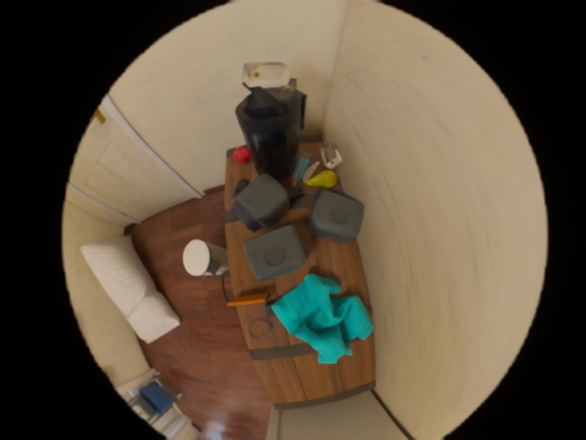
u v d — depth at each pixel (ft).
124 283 1.397
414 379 0.642
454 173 0.418
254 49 0.592
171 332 2.238
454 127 0.304
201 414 1.445
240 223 1.417
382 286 1.313
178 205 2.946
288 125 0.876
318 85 1.244
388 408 0.843
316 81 1.180
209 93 0.954
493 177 0.201
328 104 1.511
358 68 0.670
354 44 0.471
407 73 0.343
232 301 1.088
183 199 2.857
